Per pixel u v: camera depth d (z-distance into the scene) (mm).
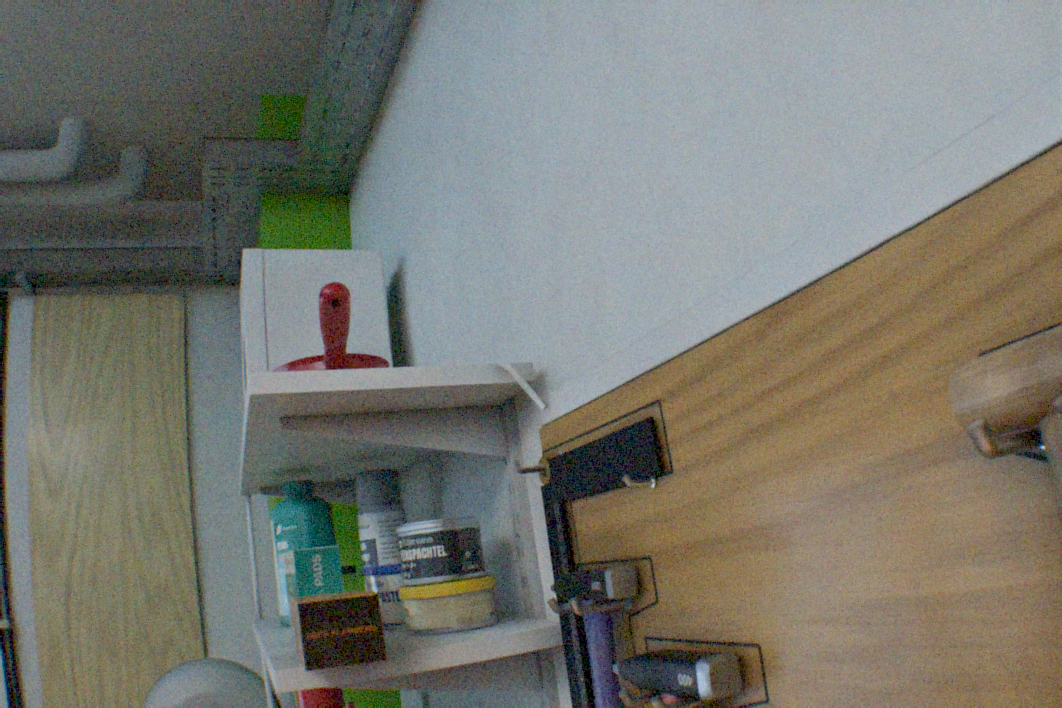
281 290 1082
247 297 1058
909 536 301
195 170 1903
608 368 553
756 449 398
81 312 1817
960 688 270
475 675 672
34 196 1598
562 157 654
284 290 1083
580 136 621
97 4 1248
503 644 598
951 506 281
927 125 308
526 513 735
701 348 444
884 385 316
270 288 1076
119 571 1663
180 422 1841
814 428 357
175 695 1259
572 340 645
